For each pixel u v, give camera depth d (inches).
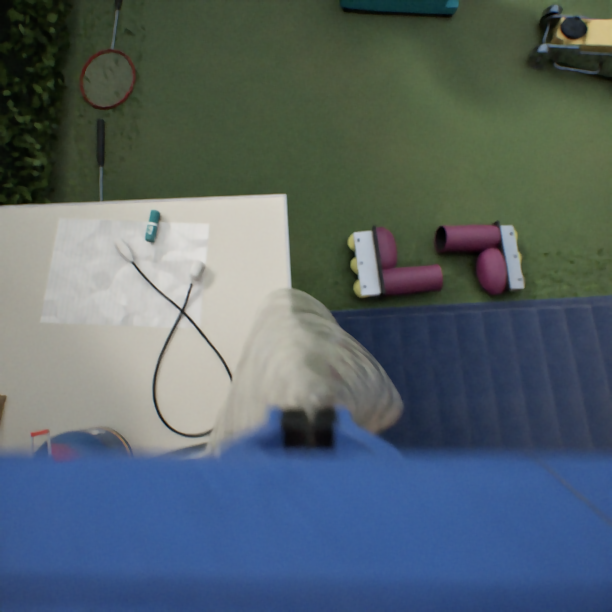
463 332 48.20
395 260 48.42
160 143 54.73
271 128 55.57
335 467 3.24
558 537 2.44
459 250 49.29
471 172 54.49
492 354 47.65
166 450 19.65
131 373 20.49
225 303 21.43
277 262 22.02
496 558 2.28
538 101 57.31
